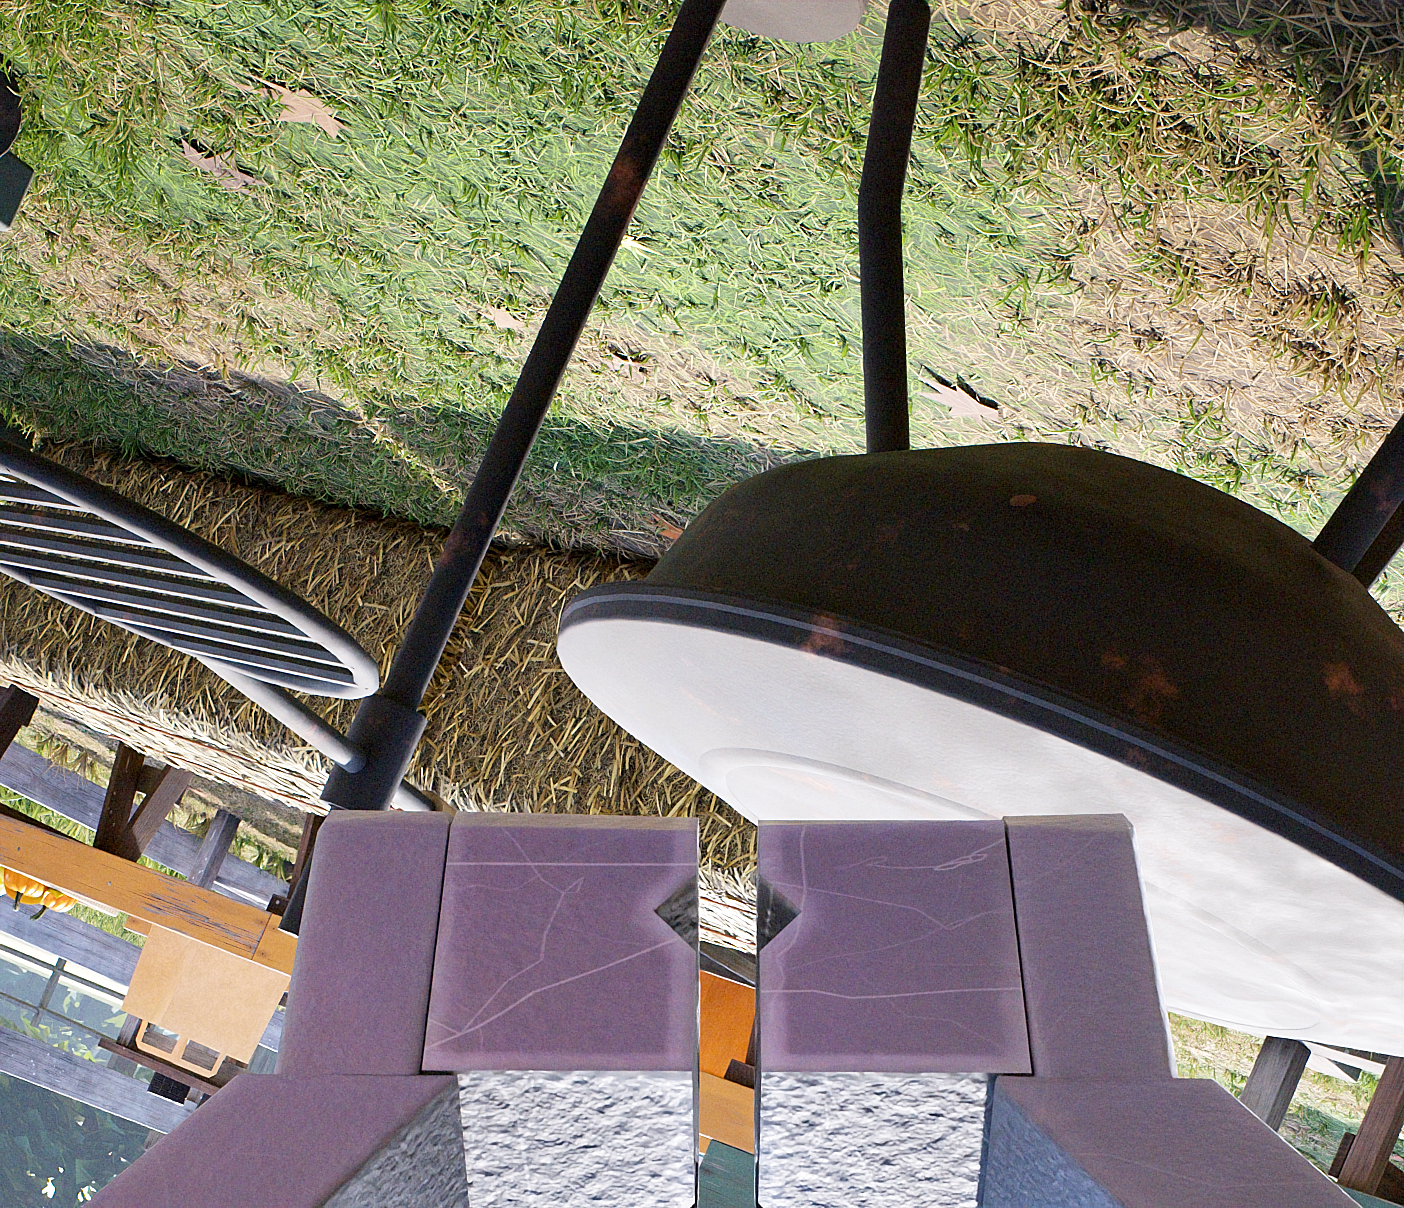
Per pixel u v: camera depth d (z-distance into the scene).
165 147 2.430
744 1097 4.558
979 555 1.344
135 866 5.528
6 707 5.993
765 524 1.422
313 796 3.777
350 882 0.101
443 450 3.031
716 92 1.847
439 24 1.904
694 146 1.958
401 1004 0.096
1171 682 1.317
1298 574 1.398
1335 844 1.305
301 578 3.545
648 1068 0.094
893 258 1.607
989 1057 0.094
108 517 1.103
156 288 2.900
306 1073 0.093
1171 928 1.461
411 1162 0.093
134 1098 9.357
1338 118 1.514
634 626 1.421
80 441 3.735
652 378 2.503
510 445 1.611
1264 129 1.587
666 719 1.536
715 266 2.169
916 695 1.308
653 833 0.103
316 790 3.660
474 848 0.102
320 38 2.044
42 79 2.377
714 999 5.798
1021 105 1.648
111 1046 8.710
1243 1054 4.979
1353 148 1.553
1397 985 1.438
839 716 1.370
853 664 1.313
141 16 2.146
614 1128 0.096
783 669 1.356
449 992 0.097
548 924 0.099
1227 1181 0.089
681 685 1.457
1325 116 1.546
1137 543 1.345
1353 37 1.448
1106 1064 0.094
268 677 1.362
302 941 0.098
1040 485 1.383
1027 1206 0.095
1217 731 1.316
